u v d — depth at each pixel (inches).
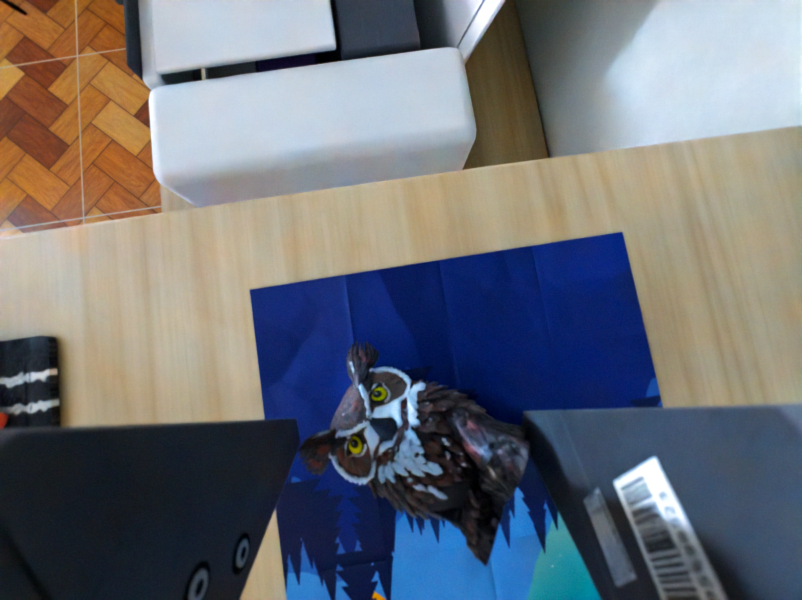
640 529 2.26
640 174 5.92
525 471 5.36
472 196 5.87
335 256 5.75
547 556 5.23
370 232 5.80
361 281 5.67
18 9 43.38
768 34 6.56
